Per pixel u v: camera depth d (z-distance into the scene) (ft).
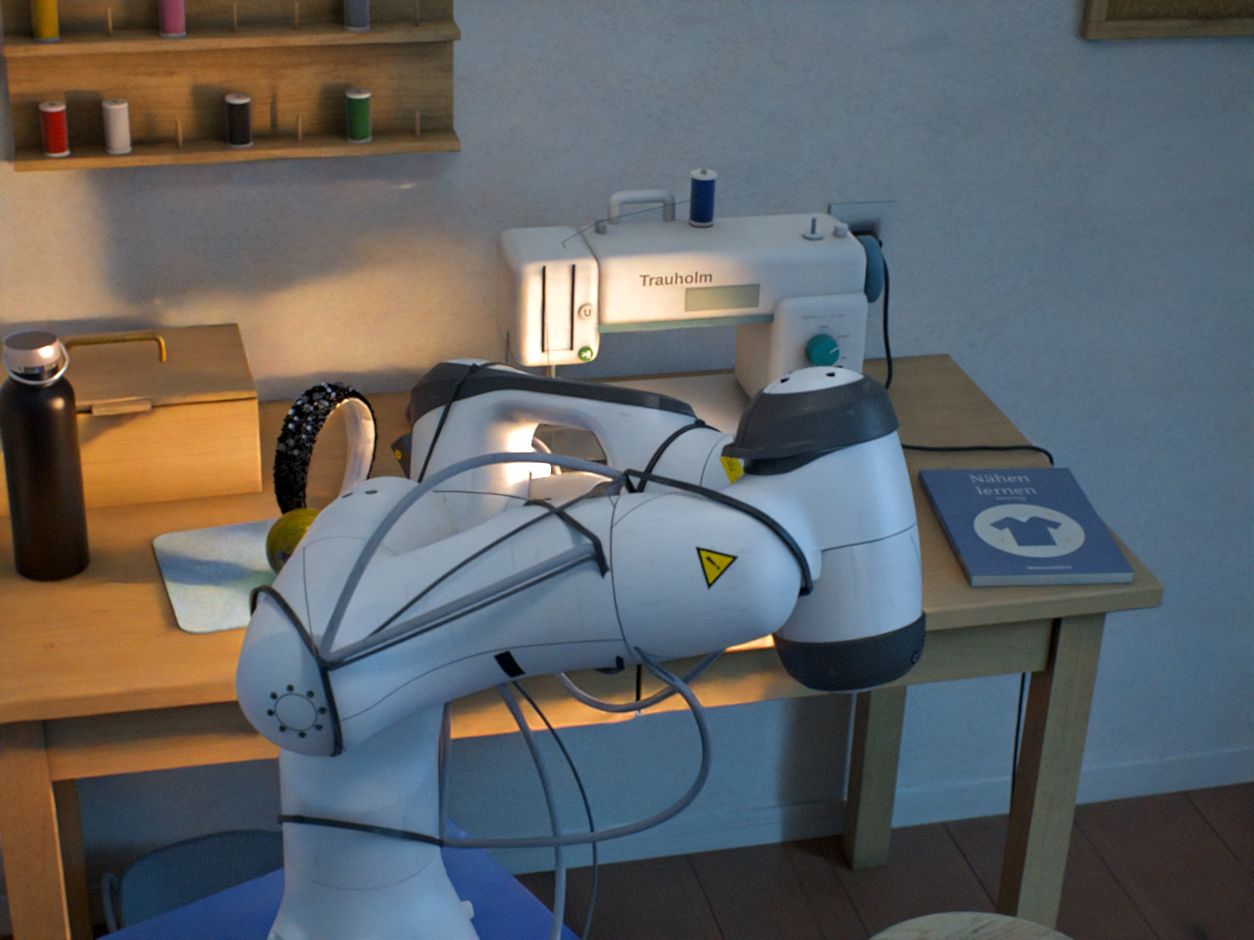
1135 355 8.897
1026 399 8.864
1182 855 9.598
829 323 7.098
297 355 7.981
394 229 7.848
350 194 7.745
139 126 7.395
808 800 9.559
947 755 9.637
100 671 6.240
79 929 8.566
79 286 7.653
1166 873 9.474
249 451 7.220
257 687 4.230
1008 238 8.494
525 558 4.315
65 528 6.645
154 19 7.240
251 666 4.236
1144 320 8.828
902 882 9.358
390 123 7.612
